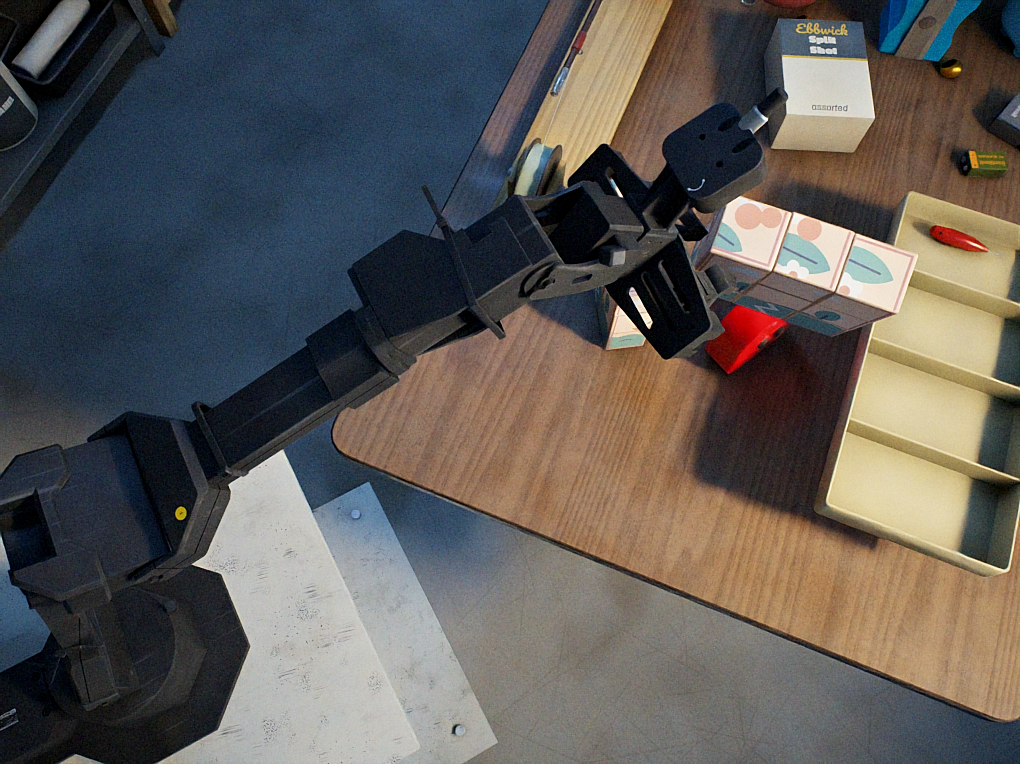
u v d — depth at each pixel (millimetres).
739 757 1449
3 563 893
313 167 1915
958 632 819
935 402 832
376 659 855
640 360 929
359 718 834
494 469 882
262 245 1838
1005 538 761
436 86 2002
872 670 808
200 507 489
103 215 1868
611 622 1535
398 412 906
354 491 1616
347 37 2060
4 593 881
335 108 1978
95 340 1752
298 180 1902
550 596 1553
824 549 849
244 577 887
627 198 499
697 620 1536
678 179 468
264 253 1830
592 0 1108
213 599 869
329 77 2013
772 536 855
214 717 827
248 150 1933
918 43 1064
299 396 486
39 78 1859
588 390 915
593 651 1516
